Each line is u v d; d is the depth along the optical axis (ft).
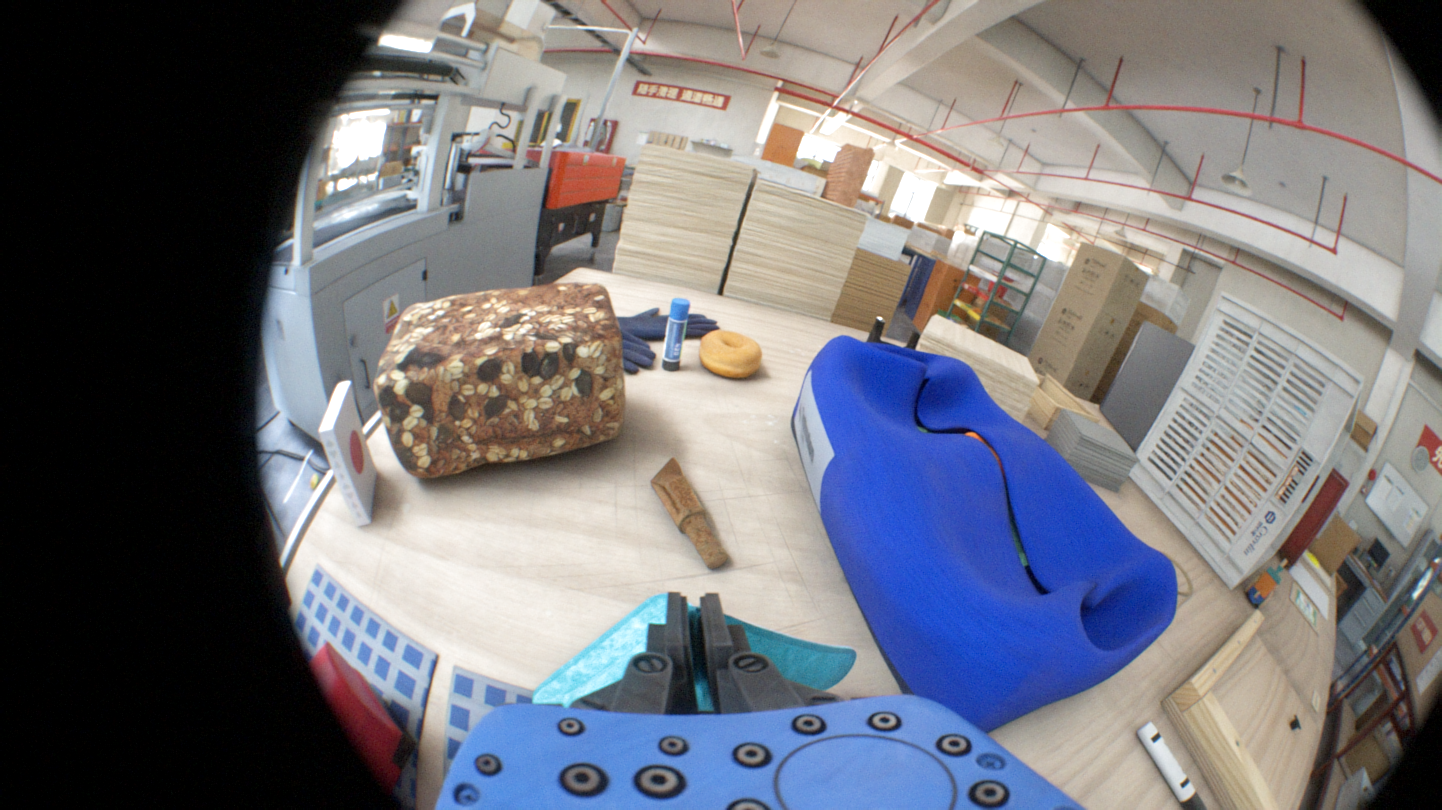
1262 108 5.273
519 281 5.035
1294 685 0.903
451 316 0.584
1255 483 1.798
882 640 0.770
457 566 0.472
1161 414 2.446
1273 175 7.744
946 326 2.379
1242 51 3.885
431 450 0.520
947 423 1.510
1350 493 7.309
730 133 21.648
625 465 1.029
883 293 8.201
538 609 0.546
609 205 13.783
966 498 0.978
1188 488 2.158
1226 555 1.754
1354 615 5.191
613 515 0.865
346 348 1.066
